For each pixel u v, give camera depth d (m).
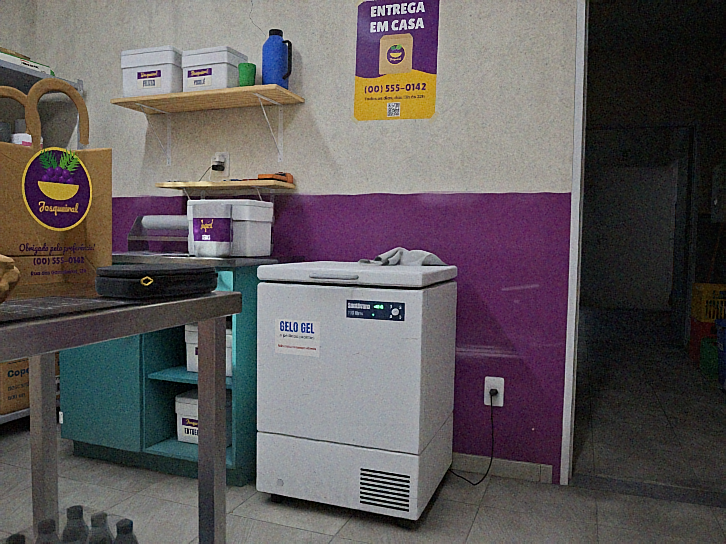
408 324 1.868
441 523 1.986
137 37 2.926
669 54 5.366
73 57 3.077
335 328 1.957
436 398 2.075
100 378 2.377
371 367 1.919
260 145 2.711
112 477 2.303
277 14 2.651
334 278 1.899
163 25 2.869
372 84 2.509
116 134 2.999
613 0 4.263
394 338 1.887
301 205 2.652
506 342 2.365
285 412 2.037
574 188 2.249
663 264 8.385
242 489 2.225
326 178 2.604
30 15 3.120
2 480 2.239
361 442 1.943
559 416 2.306
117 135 2.997
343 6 2.539
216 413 1.048
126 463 2.437
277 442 2.054
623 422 3.139
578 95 2.228
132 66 2.649
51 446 1.215
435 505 2.123
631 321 7.212
